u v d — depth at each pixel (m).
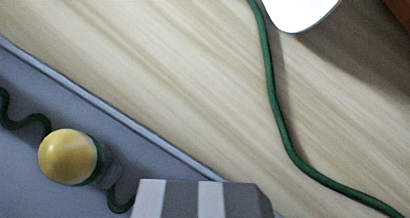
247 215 0.060
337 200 0.282
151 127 0.282
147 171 0.274
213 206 0.062
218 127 0.284
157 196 0.064
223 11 0.293
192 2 0.293
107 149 0.258
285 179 0.282
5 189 0.270
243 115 0.286
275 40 0.292
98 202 0.271
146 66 0.287
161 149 0.273
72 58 0.285
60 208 0.270
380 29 0.296
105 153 0.242
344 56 0.293
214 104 0.286
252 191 0.066
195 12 0.292
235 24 0.292
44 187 0.271
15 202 0.269
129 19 0.290
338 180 0.283
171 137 0.282
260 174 0.282
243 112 0.286
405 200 0.283
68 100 0.277
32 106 0.276
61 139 0.198
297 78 0.290
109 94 0.284
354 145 0.286
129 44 0.288
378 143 0.287
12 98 0.276
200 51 0.289
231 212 0.061
